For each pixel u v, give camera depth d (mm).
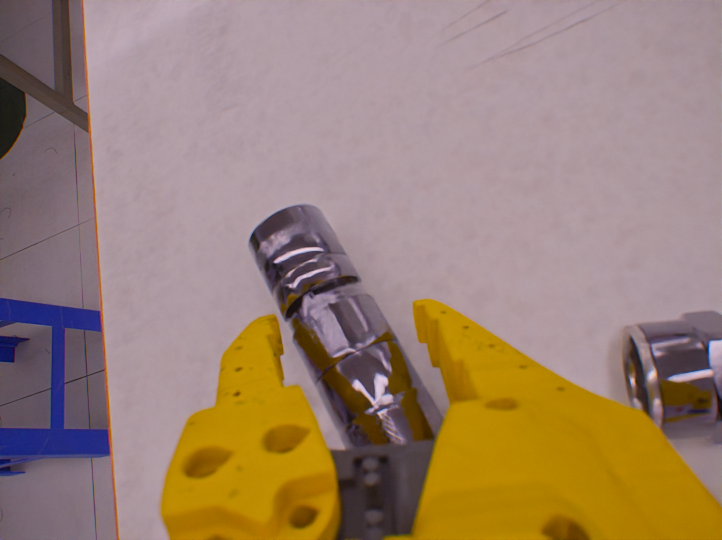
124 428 170
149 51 215
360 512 63
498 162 150
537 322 135
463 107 159
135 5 226
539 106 150
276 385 99
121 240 192
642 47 145
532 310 136
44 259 1289
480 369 96
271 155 179
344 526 62
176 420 164
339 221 163
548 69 152
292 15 193
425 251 150
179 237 183
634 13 148
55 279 1258
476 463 56
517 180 147
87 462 1084
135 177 198
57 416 959
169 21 216
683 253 127
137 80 213
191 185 188
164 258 183
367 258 156
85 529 1043
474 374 94
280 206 172
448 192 153
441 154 157
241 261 171
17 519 1107
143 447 165
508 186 147
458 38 166
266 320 130
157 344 174
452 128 158
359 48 178
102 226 197
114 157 205
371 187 162
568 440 63
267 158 179
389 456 69
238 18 202
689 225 129
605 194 137
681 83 138
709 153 131
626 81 144
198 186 186
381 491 66
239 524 54
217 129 190
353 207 162
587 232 136
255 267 169
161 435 164
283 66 188
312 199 168
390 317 149
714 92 135
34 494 1109
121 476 165
